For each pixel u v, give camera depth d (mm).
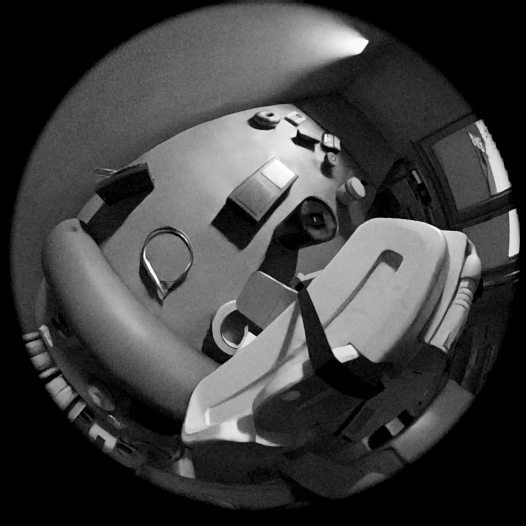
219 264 305
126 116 160
